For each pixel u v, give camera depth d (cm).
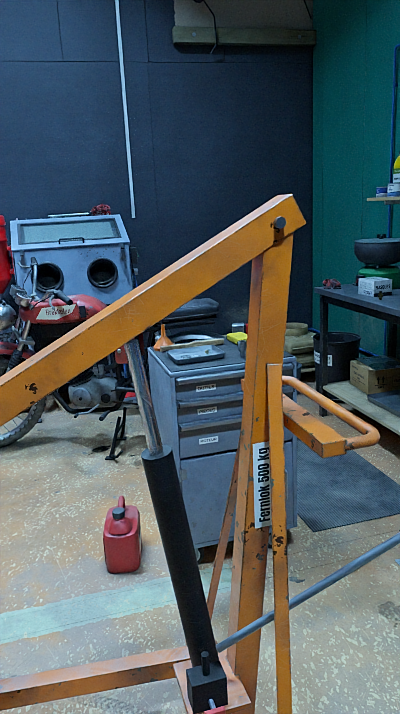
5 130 403.2
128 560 226.4
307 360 447.1
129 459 331.1
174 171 441.6
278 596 111.7
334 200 443.1
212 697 121.1
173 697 169.4
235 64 435.0
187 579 120.3
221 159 449.2
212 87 434.4
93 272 395.0
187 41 415.2
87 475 314.0
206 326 479.0
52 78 403.5
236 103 442.1
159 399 227.2
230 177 454.5
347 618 197.1
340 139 424.3
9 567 236.1
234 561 128.4
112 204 434.9
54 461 334.0
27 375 101.1
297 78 450.3
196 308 307.2
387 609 200.2
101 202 432.4
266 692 169.3
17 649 191.5
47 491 298.6
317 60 443.0
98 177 427.6
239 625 127.2
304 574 221.4
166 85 425.1
